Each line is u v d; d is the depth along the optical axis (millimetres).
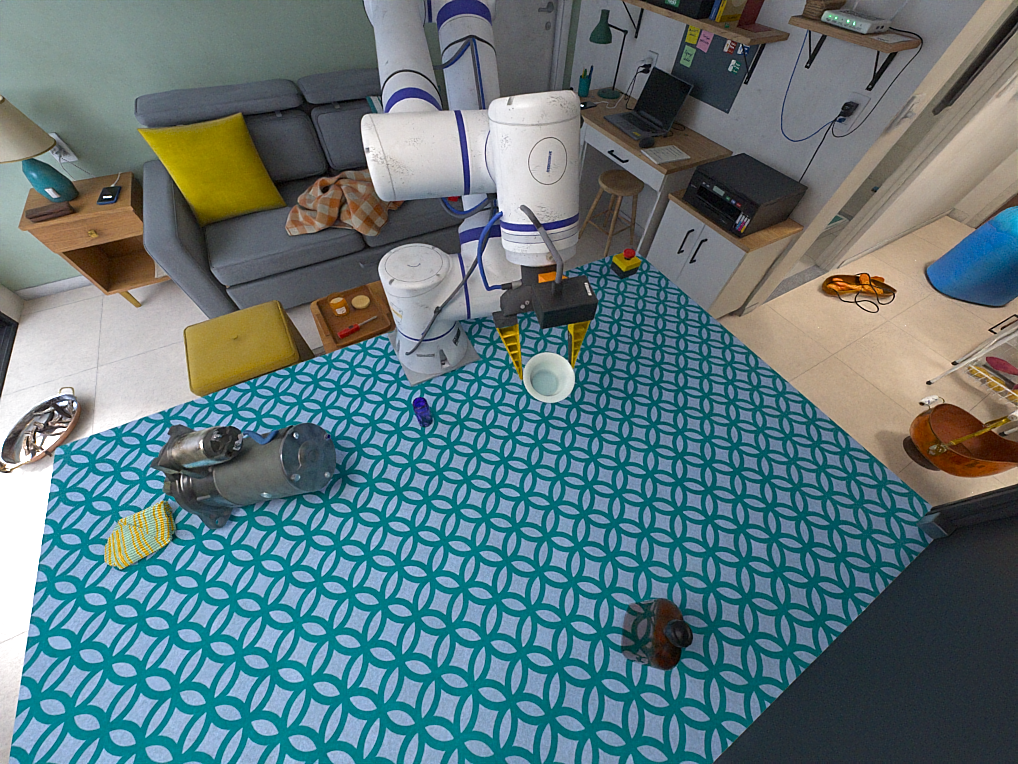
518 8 2308
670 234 2033
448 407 928
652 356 1056
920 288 2545
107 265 2062
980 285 2372
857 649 616
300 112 1908
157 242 1552
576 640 662
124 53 1653
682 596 710
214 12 1695
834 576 742
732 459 881
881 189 2197
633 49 2219
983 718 390
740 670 648
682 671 643
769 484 849
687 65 1973
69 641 629
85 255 1915
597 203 2464
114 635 637
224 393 923
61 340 1960
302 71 1988
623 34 2238
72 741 561
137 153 1904
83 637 633
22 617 1272
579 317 416
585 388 981
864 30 1259
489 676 627
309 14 1847
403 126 439
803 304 2394
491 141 400
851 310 2382
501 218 439
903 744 417
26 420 1660
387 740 577
